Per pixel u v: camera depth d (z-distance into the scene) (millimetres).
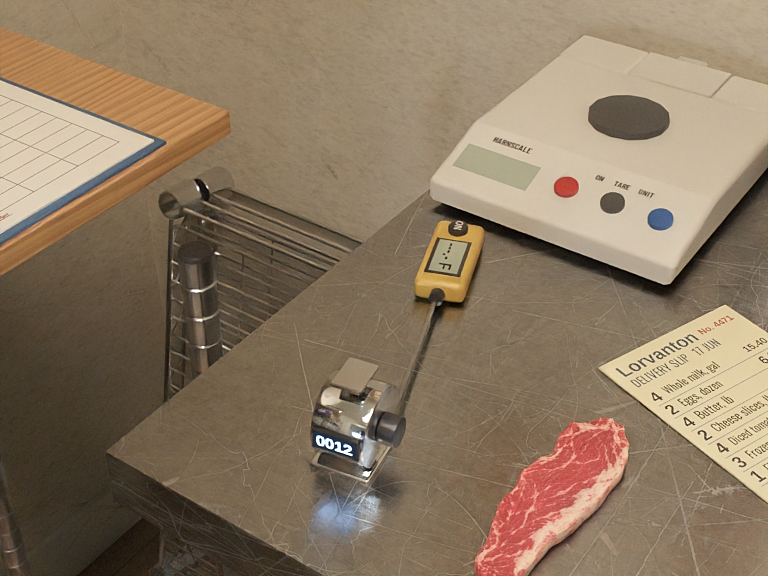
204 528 644
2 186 747
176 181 1501
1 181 752
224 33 1317
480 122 881
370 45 1204
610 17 1032
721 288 789
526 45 1096
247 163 1405
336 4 1203
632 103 892
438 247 796
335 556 607
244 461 660
